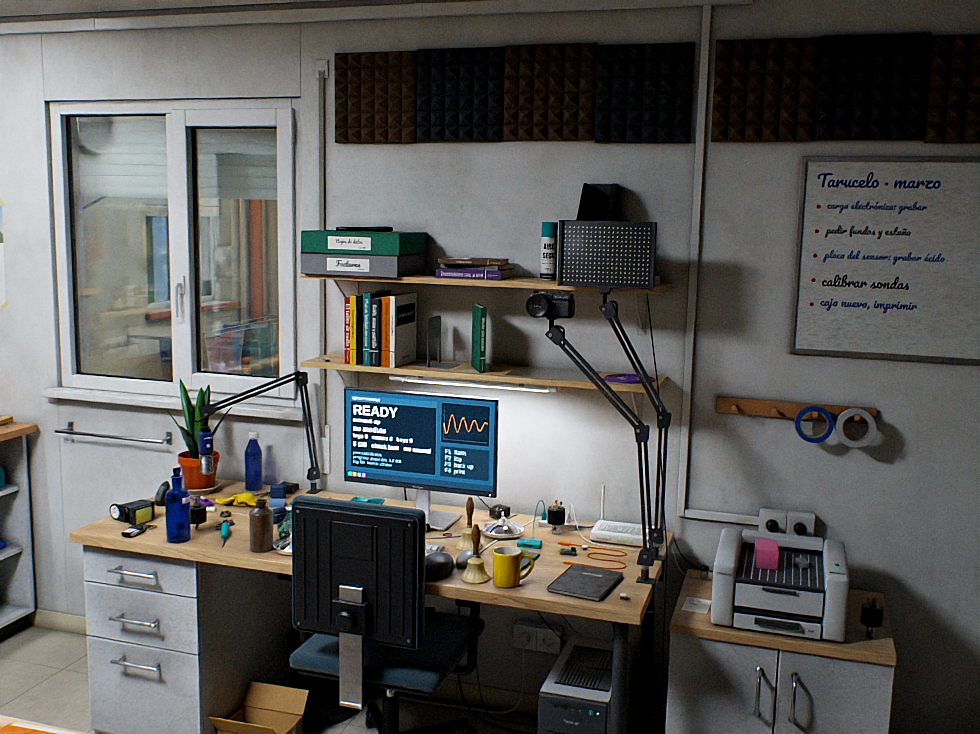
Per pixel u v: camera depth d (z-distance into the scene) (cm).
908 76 280.4
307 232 316.6
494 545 301.6
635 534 304.1
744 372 307.8
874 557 303.6
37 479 398.7
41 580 405.3
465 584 269.5
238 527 313.2
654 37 302.1
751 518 311.8
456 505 343.9
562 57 309.0
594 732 275.0
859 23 284.3
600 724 274.1
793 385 303.9
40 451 396.2
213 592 306.2
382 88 327.5
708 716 276.8
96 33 361.7
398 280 313.0
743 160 299.2
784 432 306.7
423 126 326.5
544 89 311.9
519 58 313.8
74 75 367.0
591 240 285.7
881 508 301.0
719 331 308.4
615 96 305.4
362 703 272.5
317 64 336.1
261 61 343.1
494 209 325.1
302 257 319.3
